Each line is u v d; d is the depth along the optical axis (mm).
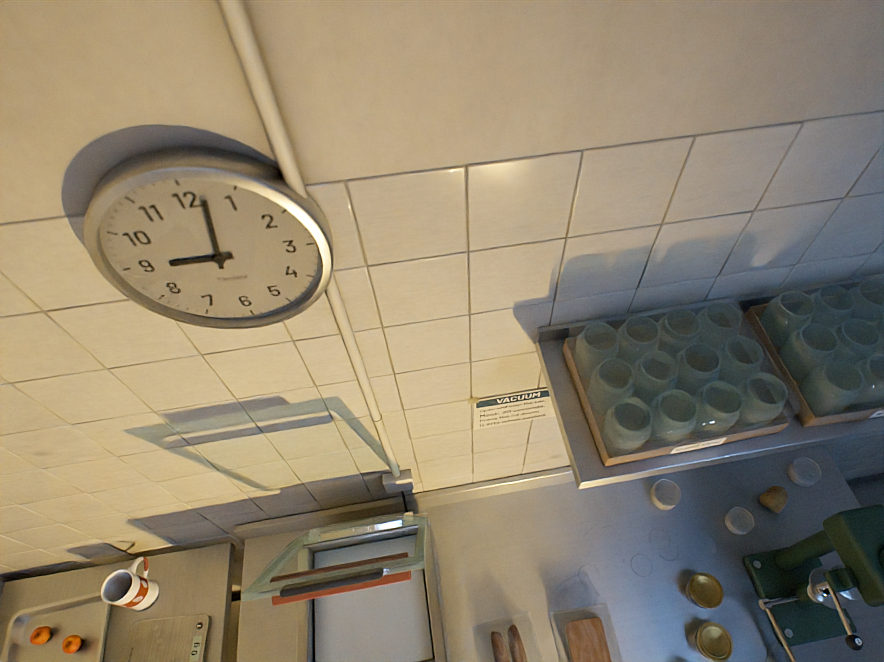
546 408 1254
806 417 871
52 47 481
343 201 670
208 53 507
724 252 889
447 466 1452
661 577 1507
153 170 552
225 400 999
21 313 732
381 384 1044
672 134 677
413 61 546
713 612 1452
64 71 498
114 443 1054
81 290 716
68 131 544
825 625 1402
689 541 1561
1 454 1017
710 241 859
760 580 1470
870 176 800
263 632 1451
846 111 695
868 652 1388
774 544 1550
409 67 550
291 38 508
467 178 676
